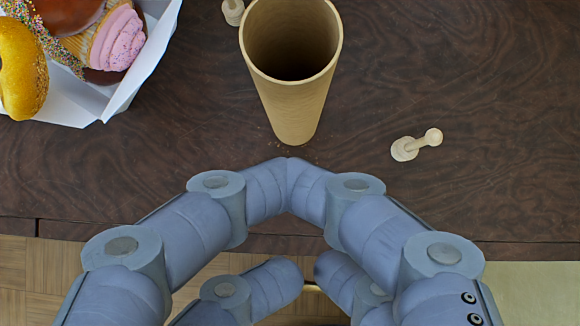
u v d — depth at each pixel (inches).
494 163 16.07
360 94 16.23
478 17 16.33
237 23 16.10
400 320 3.94
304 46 9.63
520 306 28.90
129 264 4.05
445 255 4.21
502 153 16.08
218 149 16.19
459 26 16.32
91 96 15.30
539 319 26.17
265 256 48.91
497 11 16.34
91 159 16.23
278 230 16.04
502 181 16.03
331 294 6.88
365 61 16.29
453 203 16.02
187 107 16.28
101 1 11.21
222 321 5.89
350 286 6.60
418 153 16.11
